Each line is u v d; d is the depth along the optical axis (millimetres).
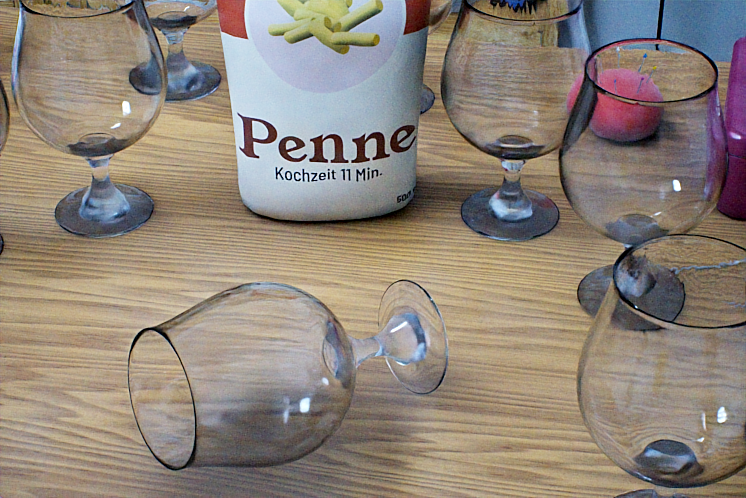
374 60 955
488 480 815
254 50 951
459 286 958
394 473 820
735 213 1015
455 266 976
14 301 944
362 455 831
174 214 1024
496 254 987
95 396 871
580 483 814
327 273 969
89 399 869
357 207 1006
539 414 859
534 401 868
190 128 1117
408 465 825
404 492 808
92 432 846
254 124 979
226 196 1042
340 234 1005
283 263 978
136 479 816
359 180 992
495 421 854
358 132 975
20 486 811
